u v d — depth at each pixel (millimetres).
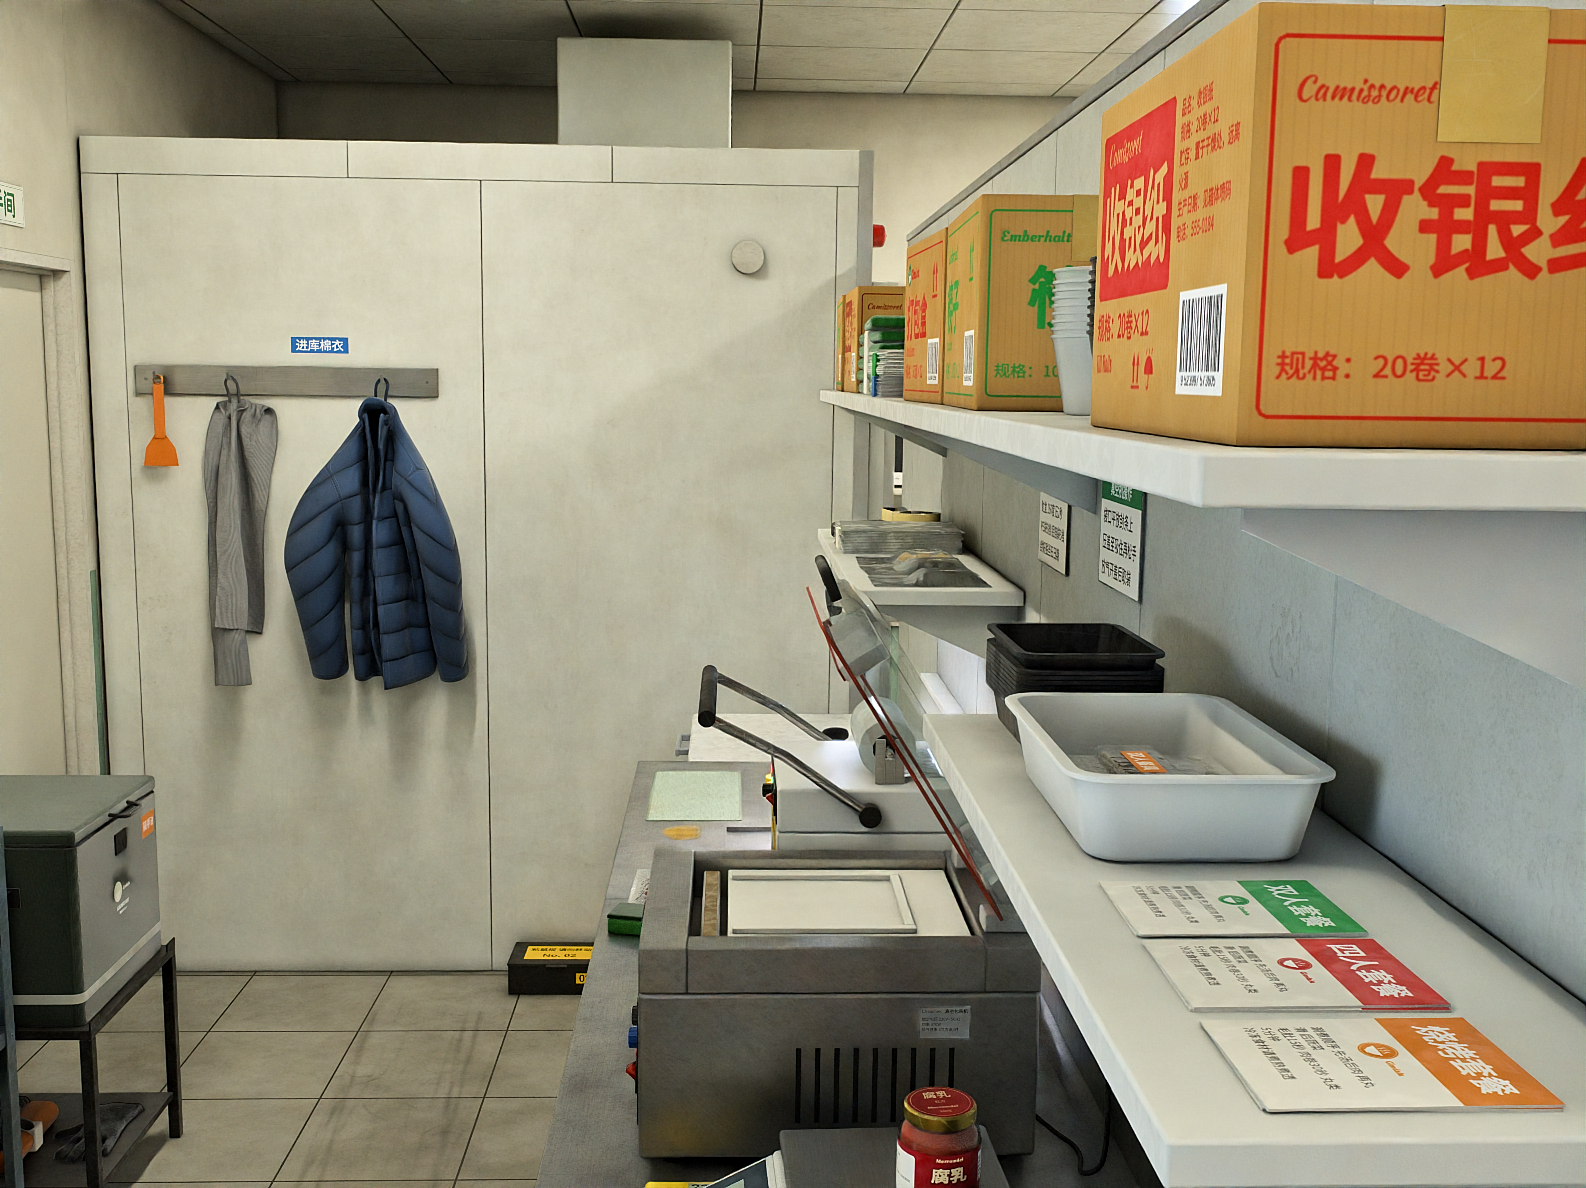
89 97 4399
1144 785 1126
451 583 4284
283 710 4545
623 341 4436
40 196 4092
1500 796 1005
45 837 3080
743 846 2777
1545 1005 895
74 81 4298
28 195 4023
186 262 4359
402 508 4304
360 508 4278
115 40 4582
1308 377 728
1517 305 727
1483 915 1026
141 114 4787
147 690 4521
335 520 4279
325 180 4343
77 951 3120
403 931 4652
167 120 5008
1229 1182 734
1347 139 713
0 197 3856
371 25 5184
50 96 4148
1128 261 928
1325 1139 734
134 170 4319
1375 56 708
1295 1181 735
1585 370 732
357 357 4413
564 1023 4309
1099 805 1134
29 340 4209
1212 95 768
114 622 4491
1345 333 725
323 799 4586
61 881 3094
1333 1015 877
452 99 6235
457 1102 3835
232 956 4642
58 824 3127
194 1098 3838
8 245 3913
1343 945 978
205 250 4356
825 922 1896
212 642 4426
